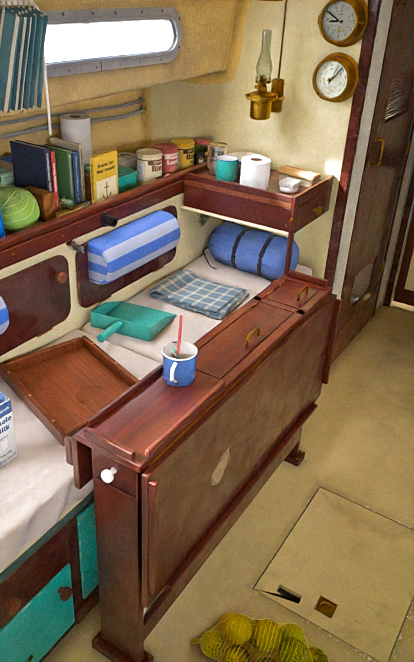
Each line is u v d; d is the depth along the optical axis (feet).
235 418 5.004
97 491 4.498
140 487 4.240
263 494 7.025
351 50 6.950
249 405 5.190
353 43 6.899
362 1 6.684
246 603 5.820
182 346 4.875
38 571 4.700
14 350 5.997
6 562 4.289
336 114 7.321
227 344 5.345
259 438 5.667
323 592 5.956
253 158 7.257
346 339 9.739
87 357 6.062
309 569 6.176
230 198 7.263
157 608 5.156
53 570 4.873
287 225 6.893
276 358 5.414
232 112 8.052
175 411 4.500
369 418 8.317
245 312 5.881
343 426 8.144
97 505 4.572
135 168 8.038
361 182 7.961
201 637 5.371
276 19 7.274
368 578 6.116
